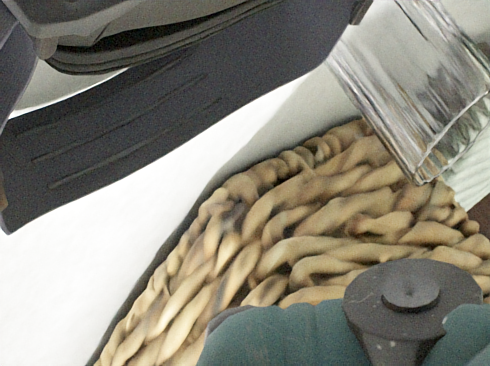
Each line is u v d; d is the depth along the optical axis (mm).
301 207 637
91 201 540
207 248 620
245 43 471
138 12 292
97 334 674
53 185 415
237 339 101
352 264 630
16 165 410
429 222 674
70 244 557
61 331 630
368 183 677
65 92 446
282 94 614
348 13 440
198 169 603
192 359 626
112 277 626
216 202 622
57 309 602
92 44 304
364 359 98
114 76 461
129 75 463
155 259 653
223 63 470
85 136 440
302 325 101
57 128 436
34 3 276
